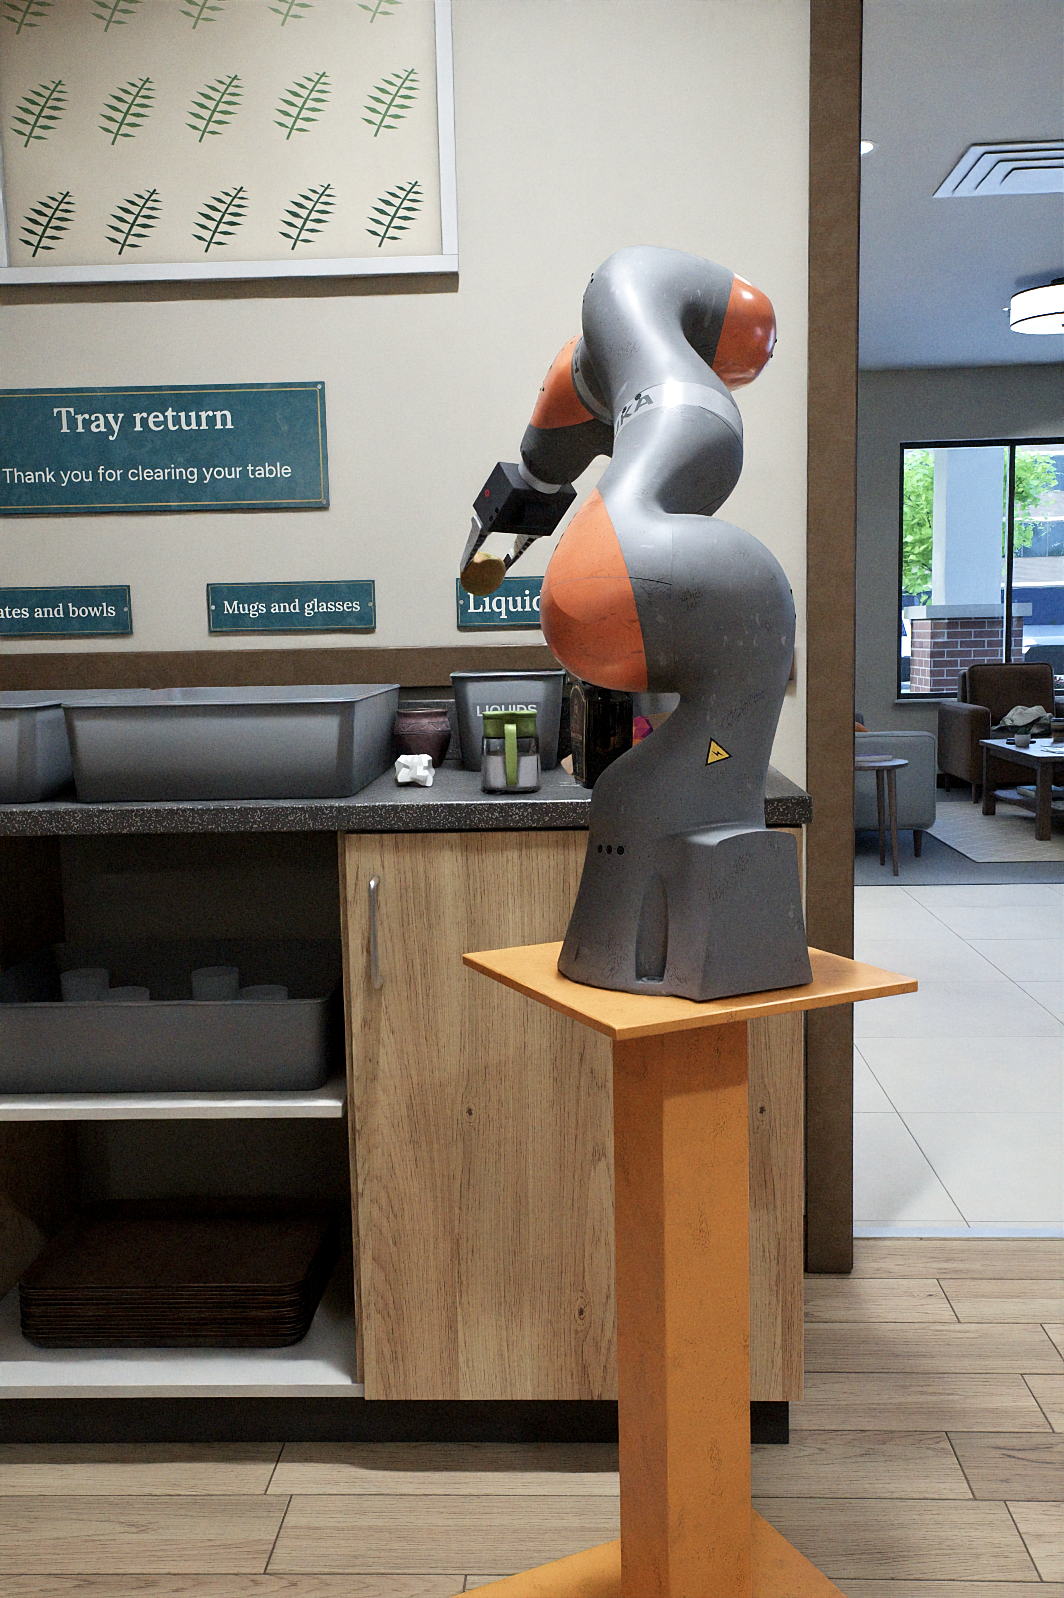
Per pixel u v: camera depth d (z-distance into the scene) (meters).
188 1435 1.995
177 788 1.850
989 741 8.116
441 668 2.368
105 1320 2.008
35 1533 1.807
